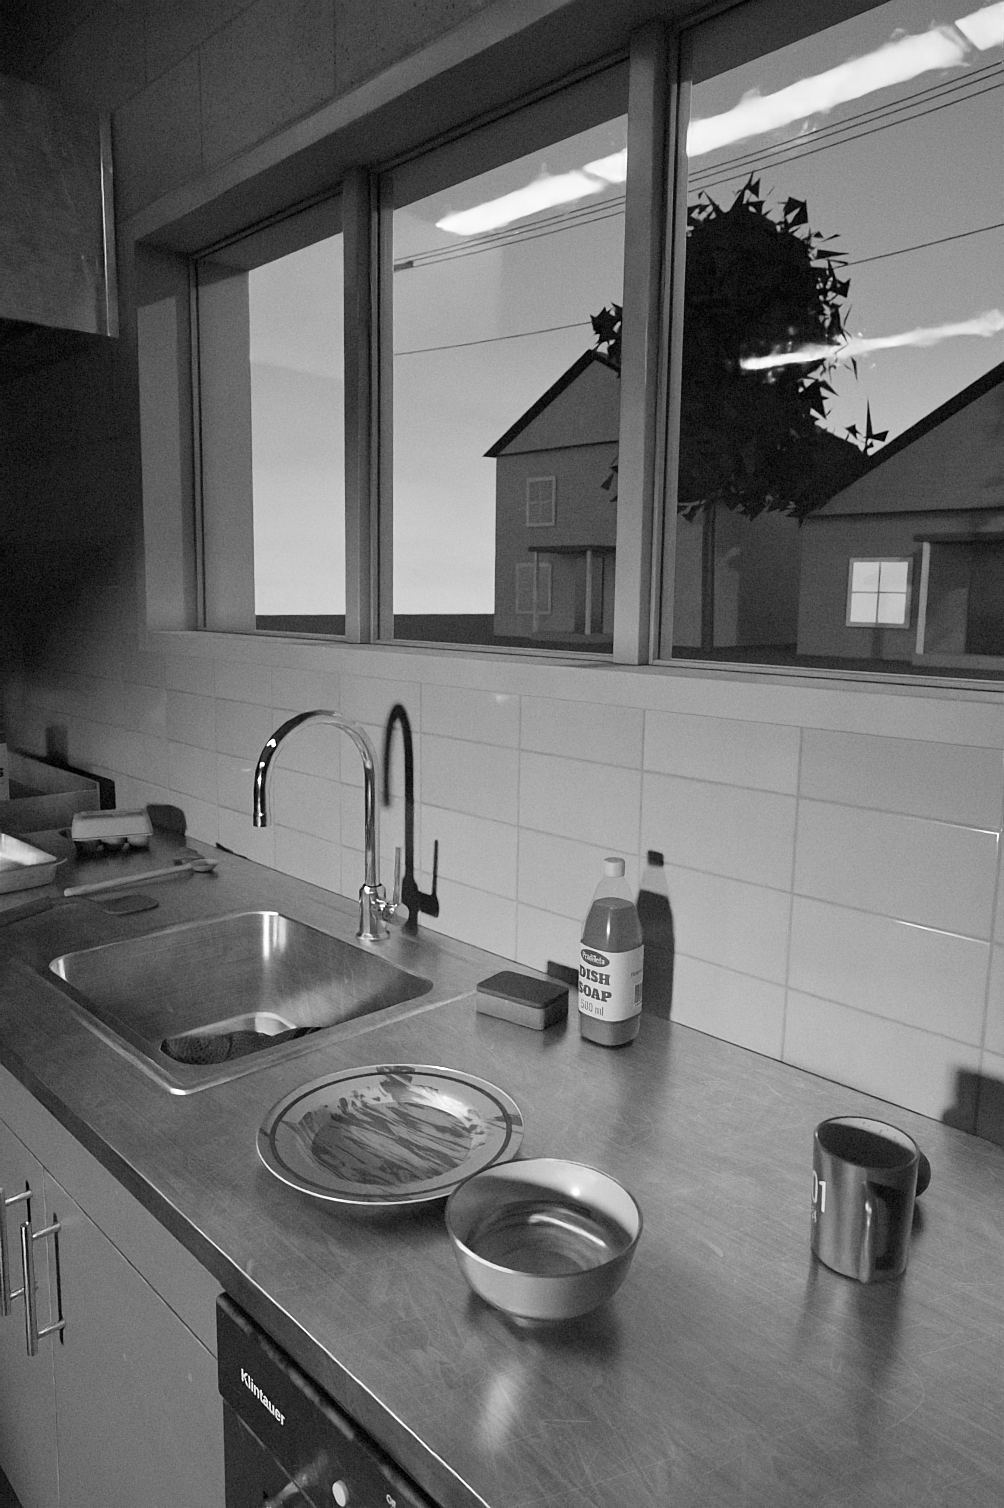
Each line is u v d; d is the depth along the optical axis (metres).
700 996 1.245
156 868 1.936
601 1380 0.687
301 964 1.626
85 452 2.410
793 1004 1.151
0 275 2.036
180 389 2.218
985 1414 0.664
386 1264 0.803
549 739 1.391
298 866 1.884
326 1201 0.886
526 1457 0.625
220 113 1.851
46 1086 1.084
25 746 2.881
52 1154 1.211
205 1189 0.900
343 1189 0.871
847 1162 0.780
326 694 1.768
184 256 2.191
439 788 1.570
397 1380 0.684
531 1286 0.698
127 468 2.253
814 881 1.118
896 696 1.020
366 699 1.685
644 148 1.294
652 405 1.341
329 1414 0.763
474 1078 1.071
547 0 1.263
